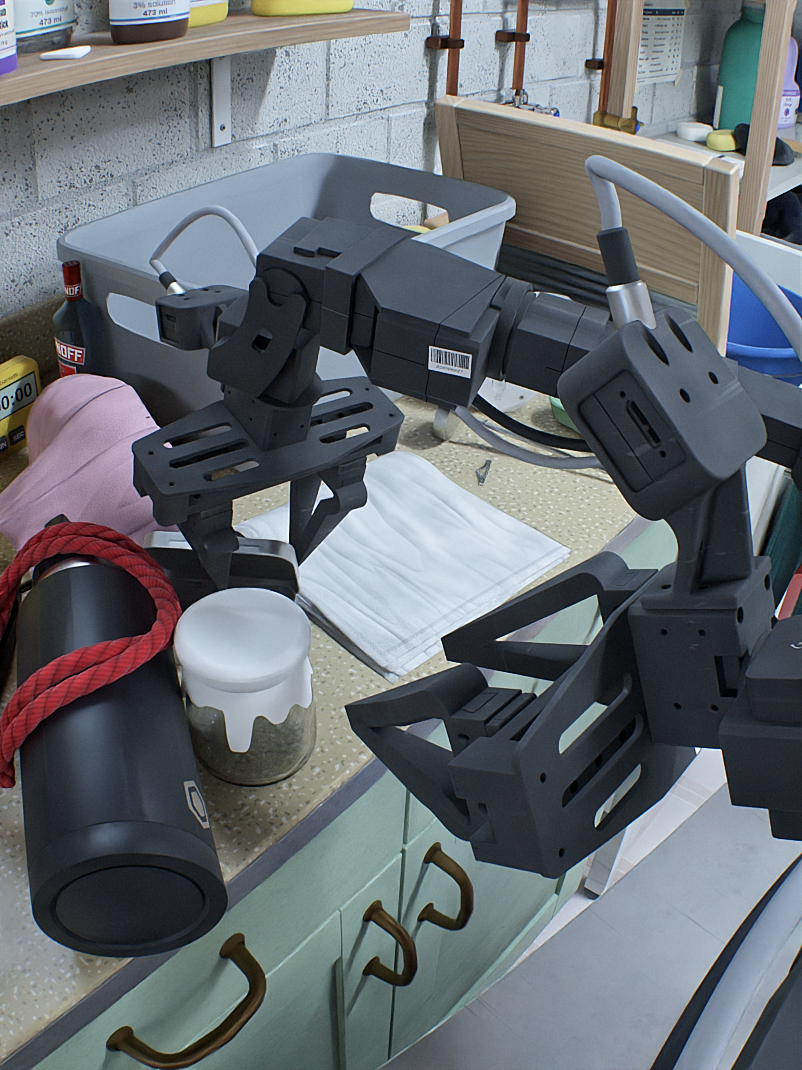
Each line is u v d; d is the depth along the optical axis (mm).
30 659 472
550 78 1397
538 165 863
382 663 587
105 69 628
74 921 388
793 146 1713
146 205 819
